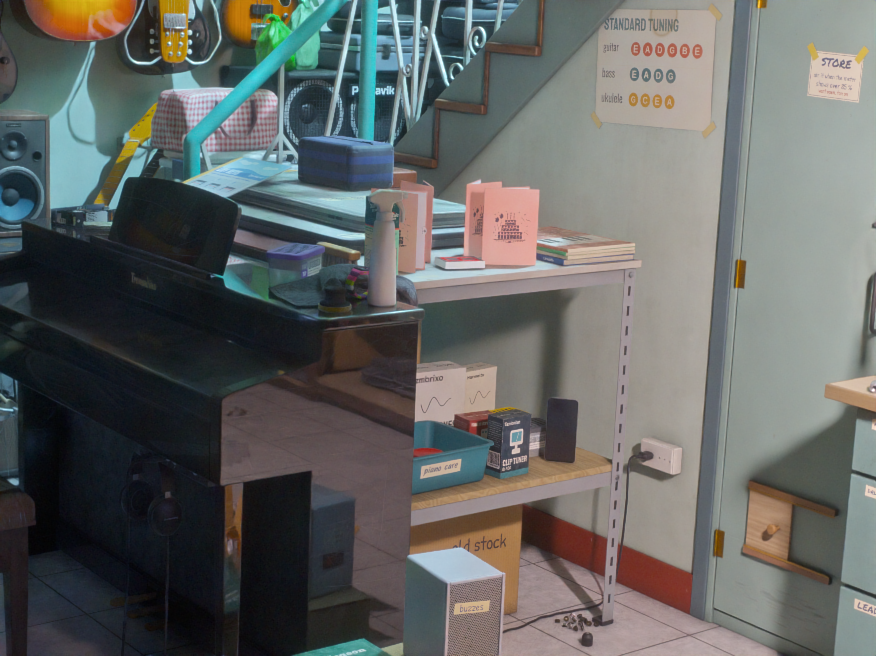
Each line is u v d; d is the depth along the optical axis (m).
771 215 3.963
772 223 3.963
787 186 3.915
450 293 3.695
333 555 3.365
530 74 4.585
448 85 4.885
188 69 5.620
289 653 3.623
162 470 3.496
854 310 3.791
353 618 3.428
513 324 4.780
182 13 5.473
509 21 4.635
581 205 4.501
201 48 5.625
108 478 4.273
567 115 4.512
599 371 4.505
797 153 3.882
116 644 3.964
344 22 5.790
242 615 3.775
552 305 4.635
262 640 3.712
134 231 3.963
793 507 3.989
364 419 3.348
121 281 3.935
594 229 4.468
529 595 4.395
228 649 3.253
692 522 4.275
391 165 4.467
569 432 4.096
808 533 3.964
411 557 3.247
